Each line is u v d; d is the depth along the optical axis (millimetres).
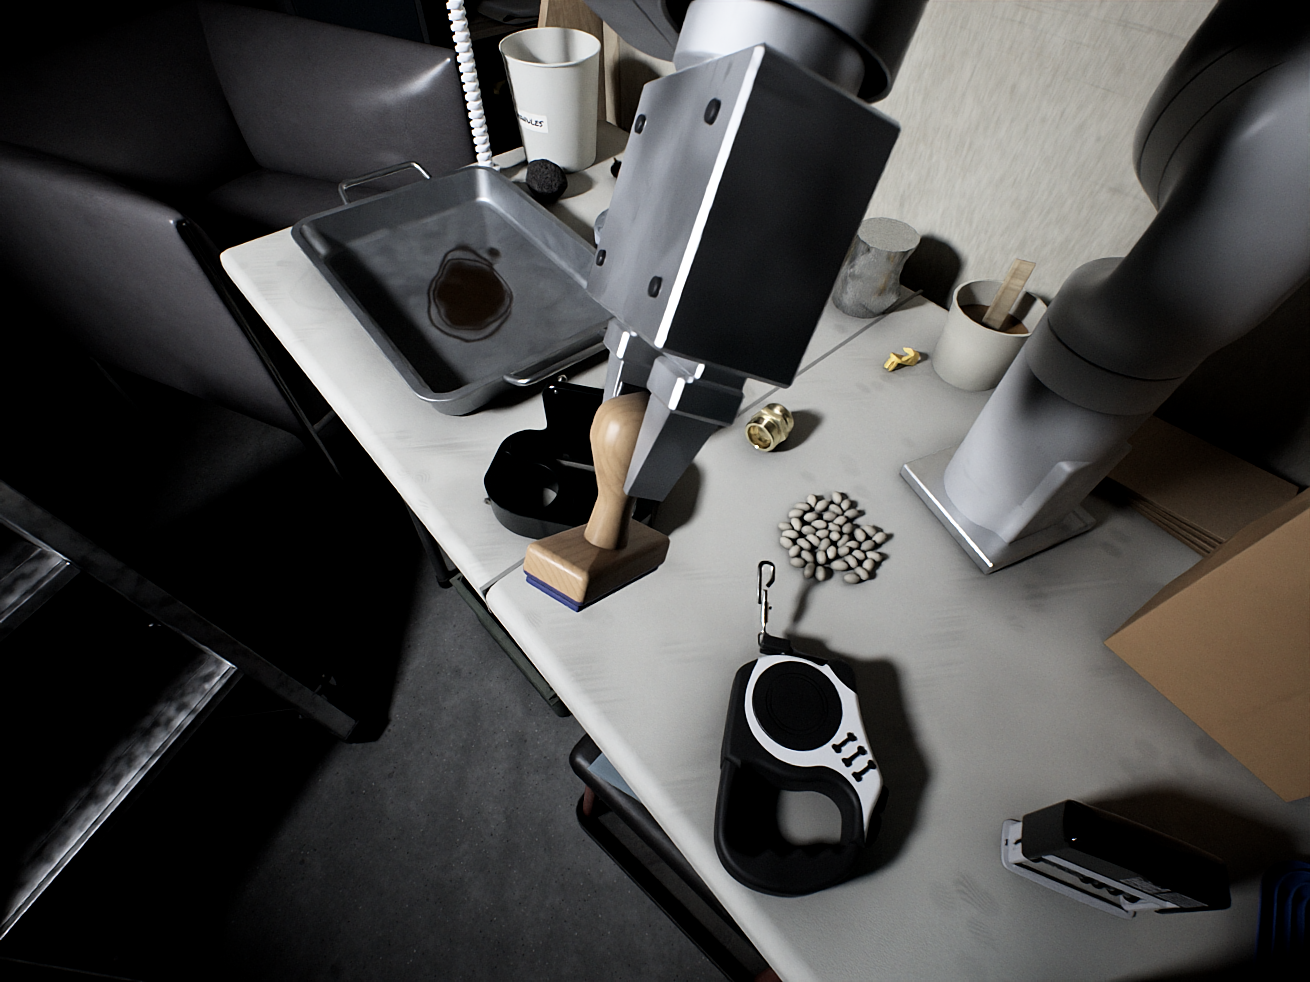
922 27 620
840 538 512
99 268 964
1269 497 535
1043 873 377
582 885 994
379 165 1316
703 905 910
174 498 1426
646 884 924
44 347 1693
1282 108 264
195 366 1093
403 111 1238
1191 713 433
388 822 1041
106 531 1369
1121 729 430
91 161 1137
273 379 1045
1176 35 488
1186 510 524
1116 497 553
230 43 1275
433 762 1099
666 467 208
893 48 166
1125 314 347
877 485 555
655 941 953
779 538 518
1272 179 278
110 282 983
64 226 914
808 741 385
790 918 361
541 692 1050
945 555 512
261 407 1120
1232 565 369
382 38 1215
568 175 876
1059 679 451
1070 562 511
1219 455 563
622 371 237
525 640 464
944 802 400
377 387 613
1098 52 529
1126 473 547
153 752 826
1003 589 494
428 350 643
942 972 347
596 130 880
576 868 1008
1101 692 446
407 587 1304
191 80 1264
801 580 495
